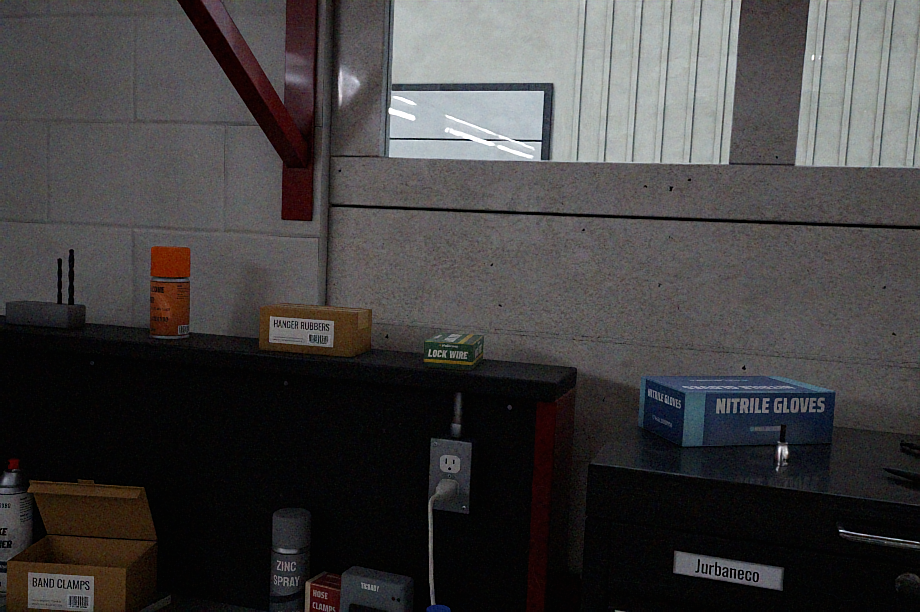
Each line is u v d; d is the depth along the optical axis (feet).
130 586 5.112
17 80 6.162
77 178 6.072
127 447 5.663
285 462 5.326
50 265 6.190
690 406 3.856
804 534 3.304
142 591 5.280
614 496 3.509
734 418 3.919
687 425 3.861
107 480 5.727
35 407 5.860
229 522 5.473
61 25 6.022
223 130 5.707
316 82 5.487
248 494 5.419
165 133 5.839
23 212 6.227
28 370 5.856
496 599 4.978
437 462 4.861
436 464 4.864
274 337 4.922
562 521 4.736
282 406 5.306
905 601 3.224
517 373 4.548
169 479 5.584
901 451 3.986
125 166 5.950
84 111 6.016
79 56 5.997
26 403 5.880
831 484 3.397
